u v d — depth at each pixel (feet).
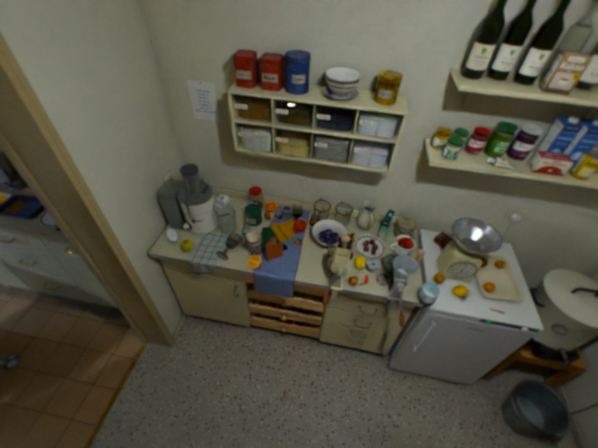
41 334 7.381
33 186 3.982
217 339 7.475
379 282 5.406
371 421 6.403
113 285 5.605
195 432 6.142
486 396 6.834
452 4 3.887
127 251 5.175
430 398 6.757
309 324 7.349
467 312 5.098
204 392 6.652
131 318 6.457
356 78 4.272
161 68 5.171
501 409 6.664
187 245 5.626
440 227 6.429
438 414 6.546
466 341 5.619
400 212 6.350
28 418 6.188
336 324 6.546
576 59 3.508
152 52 4.983
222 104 5.418
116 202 4.727
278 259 5.699
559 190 5.360
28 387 6.578
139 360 7.058
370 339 6.725
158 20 4.659
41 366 6.880
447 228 6.412
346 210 6.507
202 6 4.420
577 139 4.397
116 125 4.470
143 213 5.439
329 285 5.316
